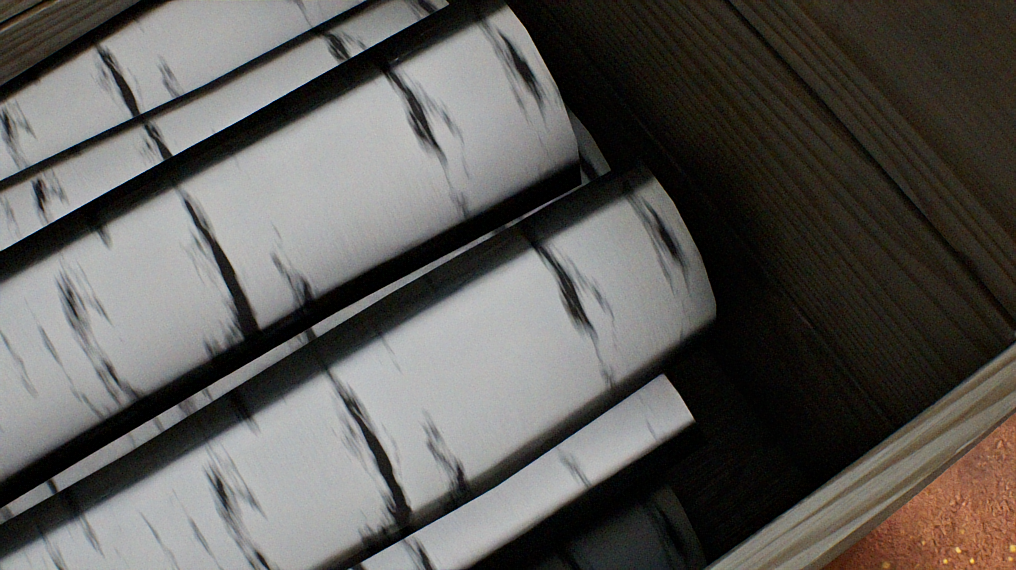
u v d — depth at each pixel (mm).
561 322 477
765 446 615
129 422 479
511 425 479
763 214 501
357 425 456
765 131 464
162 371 471
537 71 498
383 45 492
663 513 538
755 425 620
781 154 462
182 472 444
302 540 459
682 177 553
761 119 462
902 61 364
